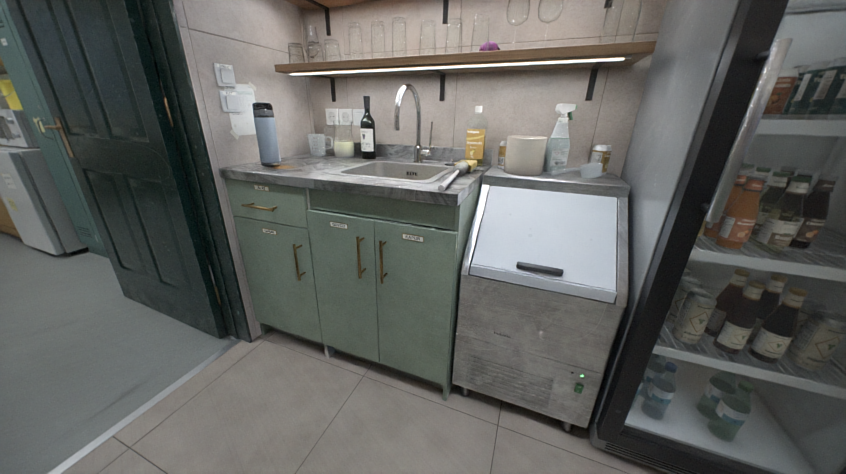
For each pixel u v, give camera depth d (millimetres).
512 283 998
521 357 1075
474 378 1188
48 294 1959
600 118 1225
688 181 686
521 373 1097
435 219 994
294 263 1306
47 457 1040
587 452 1075
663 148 855
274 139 1274
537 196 1117
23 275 2181
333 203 1135
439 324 1113
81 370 1389
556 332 991
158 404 1232
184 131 1202
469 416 1198
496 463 1038
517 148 1152
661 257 758
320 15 1526
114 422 1159
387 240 1075
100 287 2043
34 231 2395
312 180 1093
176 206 1327
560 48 972
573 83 1220
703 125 660
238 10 1251
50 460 1031
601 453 1072
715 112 630
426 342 1167
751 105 570
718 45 651
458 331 1143
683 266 746
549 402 1093
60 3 1191
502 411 1220
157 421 1165
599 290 895
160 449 1069
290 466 1022
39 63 1410
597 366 976
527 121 1329
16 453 1051
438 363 1180
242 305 1485
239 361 1450
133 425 1149
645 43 891
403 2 1359
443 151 1499
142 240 1571
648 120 1018
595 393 1011
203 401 1248
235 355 1485
